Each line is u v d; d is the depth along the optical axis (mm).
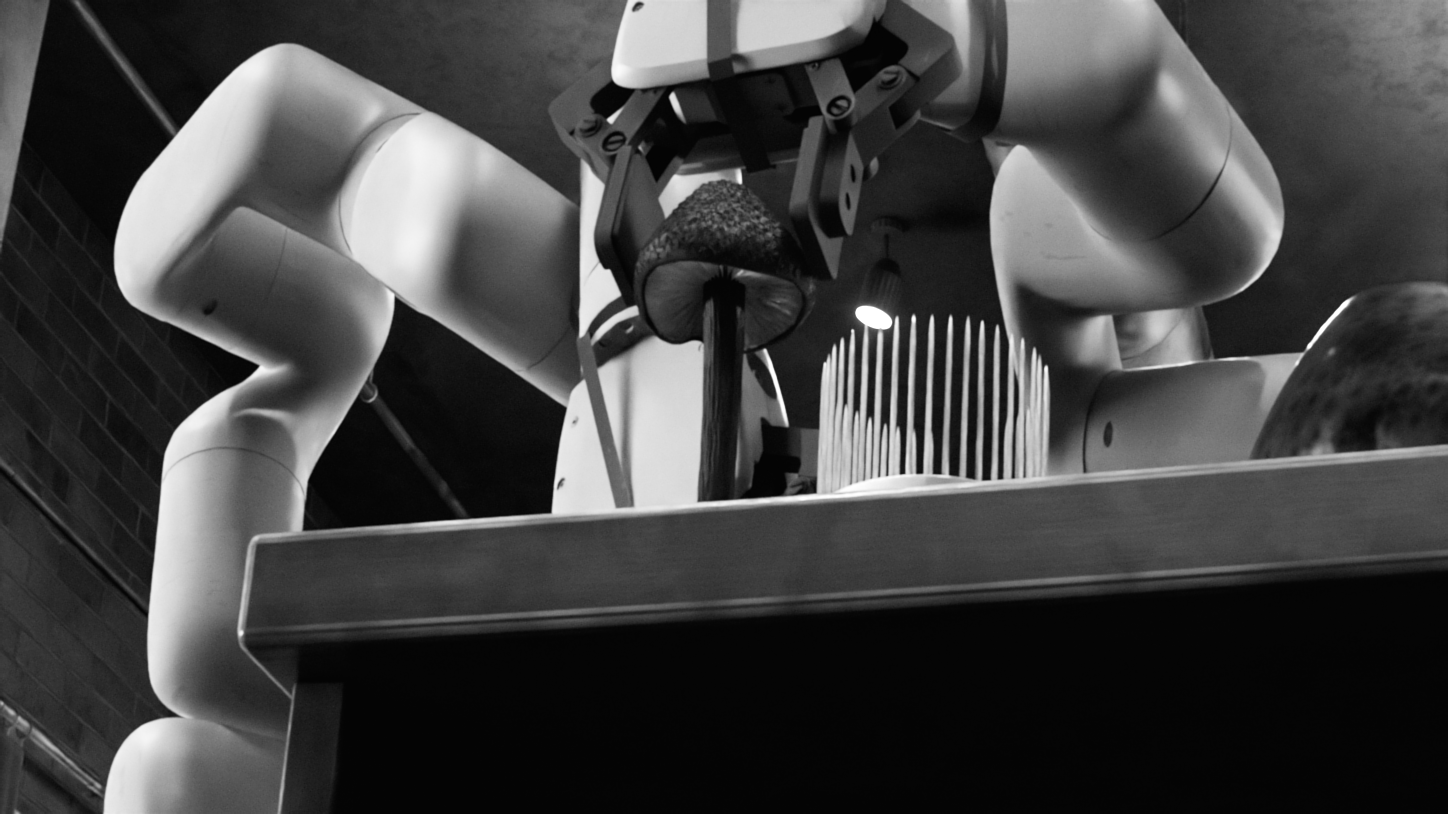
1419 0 5151
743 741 857
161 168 1524
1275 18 5241
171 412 6540
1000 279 1347
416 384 6762
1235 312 6178
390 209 1268
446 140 1263
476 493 7247
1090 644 776
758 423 1108
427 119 1298
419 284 1241
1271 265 5997
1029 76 1217
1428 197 5718
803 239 905
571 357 1266
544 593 800
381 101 1484
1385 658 771
